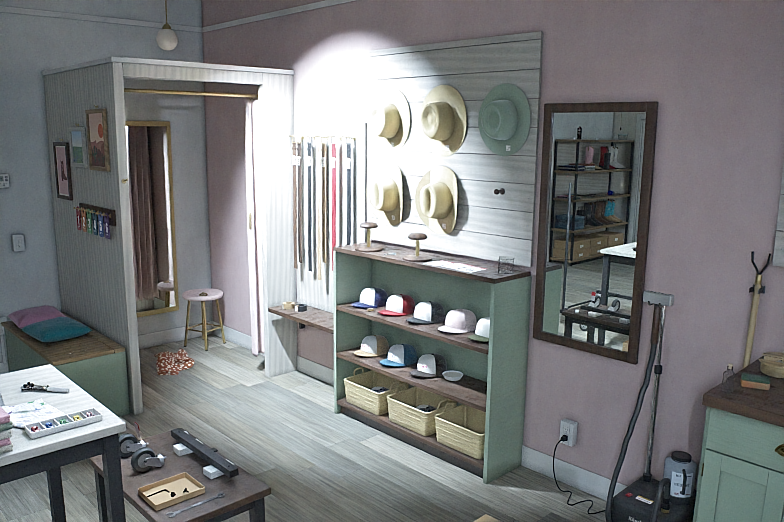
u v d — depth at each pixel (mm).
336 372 4369
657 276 3059
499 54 3505
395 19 4036
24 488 3417
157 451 2894
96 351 4201
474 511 3289
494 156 3611
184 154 5717
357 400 4283
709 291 2895
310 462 3768
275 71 4702
